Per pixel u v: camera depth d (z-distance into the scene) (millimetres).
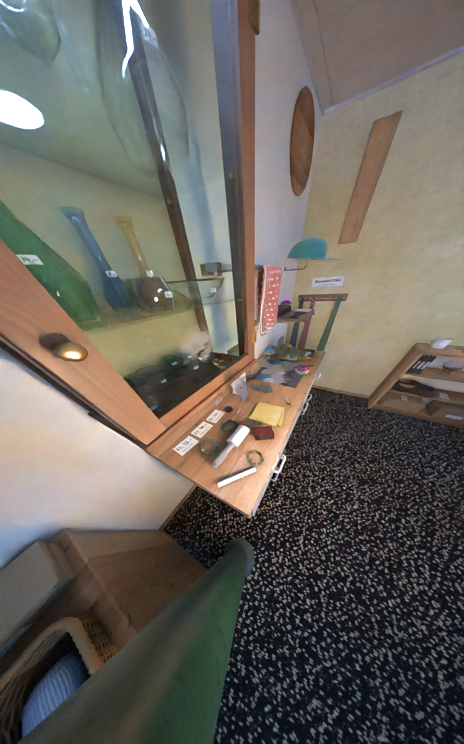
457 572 813
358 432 1557
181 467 587
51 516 457
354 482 1190
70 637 327
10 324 144
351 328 1521
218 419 779
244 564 623
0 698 262
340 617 728
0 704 259
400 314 1295
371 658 647
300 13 535
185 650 141
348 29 579
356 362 1721
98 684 100
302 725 558
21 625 321
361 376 1804
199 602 217
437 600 749
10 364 303
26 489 389
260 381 1043
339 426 1632
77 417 424
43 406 362
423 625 699
